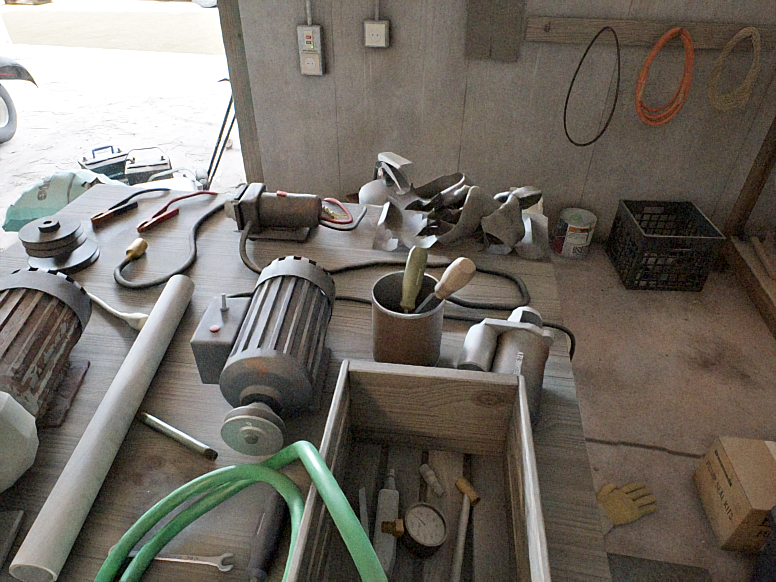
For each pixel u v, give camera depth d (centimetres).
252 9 230.0
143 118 409.5
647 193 246.2
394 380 62.3
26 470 67.7
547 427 74.0
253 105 256.3
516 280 101.2
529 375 71.6
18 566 55.7
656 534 142.4
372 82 239.2
